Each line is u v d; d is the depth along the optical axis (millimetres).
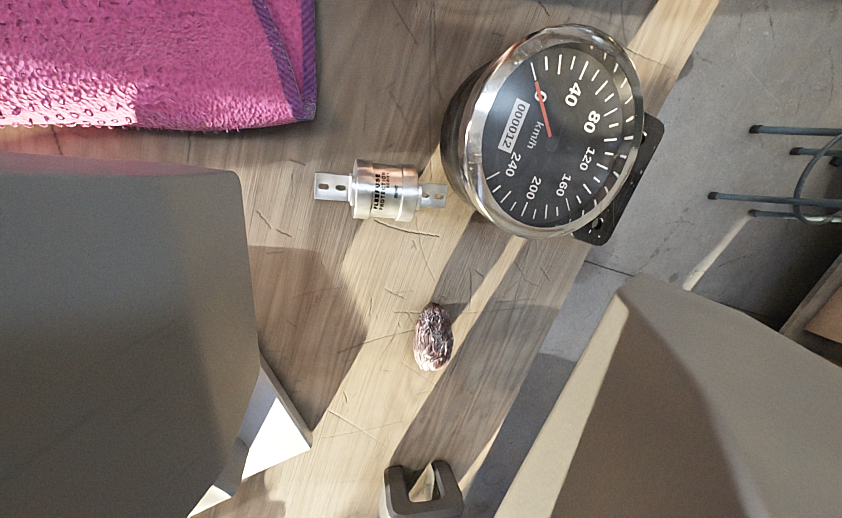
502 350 245
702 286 1450
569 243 226
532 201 152
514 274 224
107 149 149
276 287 188
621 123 149
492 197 140
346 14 152
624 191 187
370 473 257
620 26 184
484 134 136
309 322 201
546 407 1484
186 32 132
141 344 50
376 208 161
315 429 230
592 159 152
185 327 57
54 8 122
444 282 213
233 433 83
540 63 132
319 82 159
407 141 178
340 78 160
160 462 61
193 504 73
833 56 1189
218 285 66
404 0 156
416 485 275
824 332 1347
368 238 191
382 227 191
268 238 178
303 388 216
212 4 132
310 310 198
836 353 1513
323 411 226
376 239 193
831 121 1289
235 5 133
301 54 149
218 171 63
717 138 1196
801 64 1170
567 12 175
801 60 1164
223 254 67
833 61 1196
